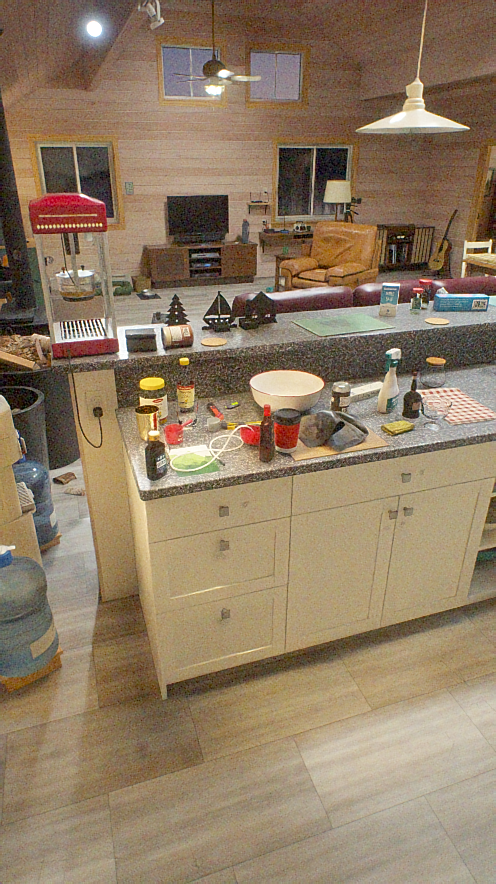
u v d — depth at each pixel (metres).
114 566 2.347
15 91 6.309
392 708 1.930
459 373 2.365
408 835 1.565
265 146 8.495
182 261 8.404
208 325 2.334
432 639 2.210
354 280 6.873
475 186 8.482
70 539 2.810
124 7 3.869
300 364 2.203
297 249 9.355
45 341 3.388
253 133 8.363
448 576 2.143
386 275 9.487
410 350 2.340
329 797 1.659
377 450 1.730
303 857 1.516
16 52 4.472
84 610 2.361
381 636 2.225
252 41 7.826
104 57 5.236
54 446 3.360
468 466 1.907
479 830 1.576
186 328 2.031
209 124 8.124
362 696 1.974
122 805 1.641
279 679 2.041
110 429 2.074
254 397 1.966
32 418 2.748
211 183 8.482
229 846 1.541
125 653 2.152
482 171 8.366
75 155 7.829
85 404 2.002
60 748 1.802
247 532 1.727
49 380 3.099
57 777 1.717
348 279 6.772
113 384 2.003
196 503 1.620
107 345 1.957
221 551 1.736
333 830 1.577
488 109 7.656
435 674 2.059
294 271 7.124
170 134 8.022
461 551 2.103
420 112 2.061
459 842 1.548
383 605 2.086
